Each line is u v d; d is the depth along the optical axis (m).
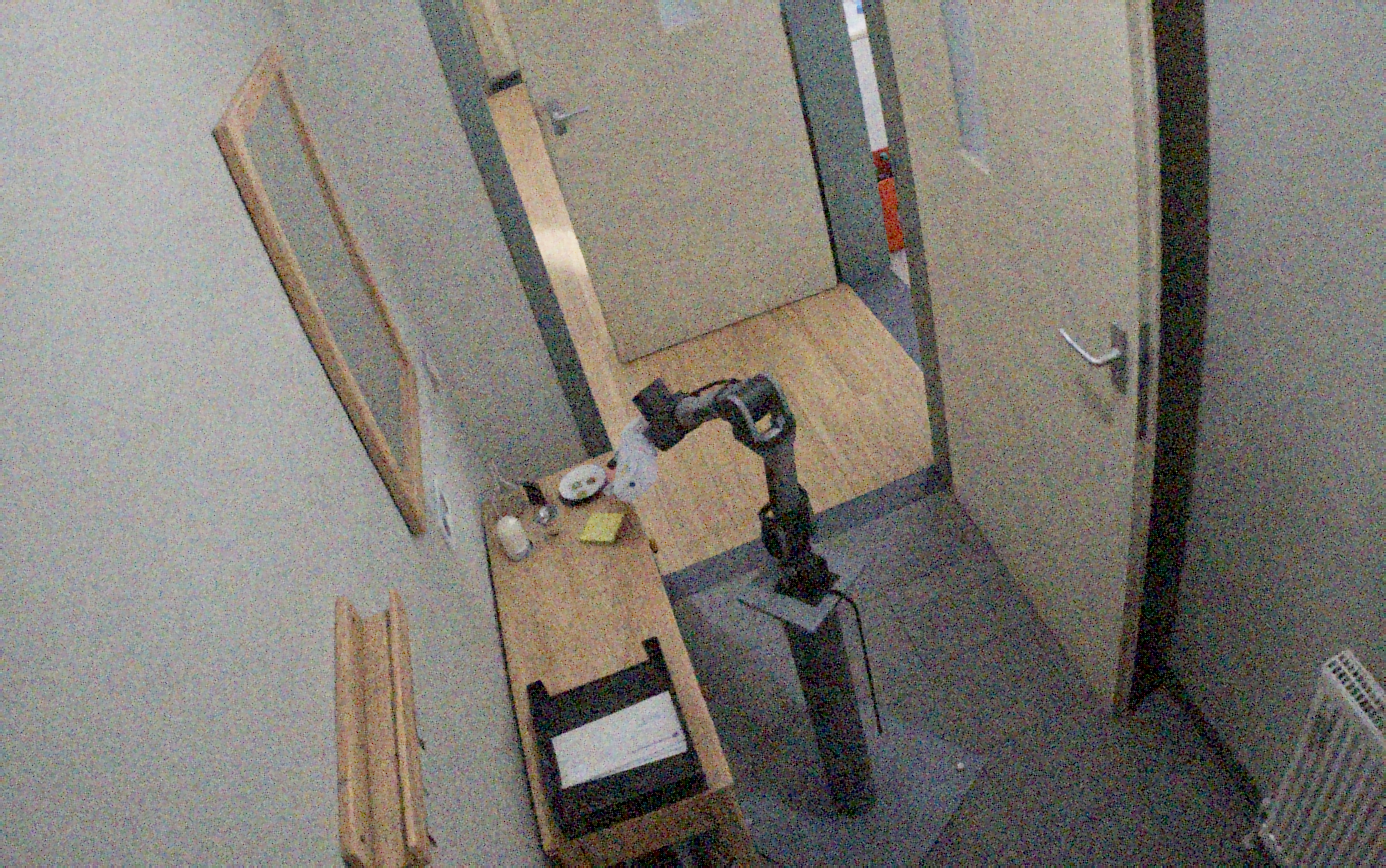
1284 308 1.402
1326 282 1.272
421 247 2.168
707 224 3.755
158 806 0.540
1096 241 1.613
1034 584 2.532
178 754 0.594
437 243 2.175
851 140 3.722
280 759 0.758
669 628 1.806
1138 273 1.514
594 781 1.579
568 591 1.942
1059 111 1.561
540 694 1.719
